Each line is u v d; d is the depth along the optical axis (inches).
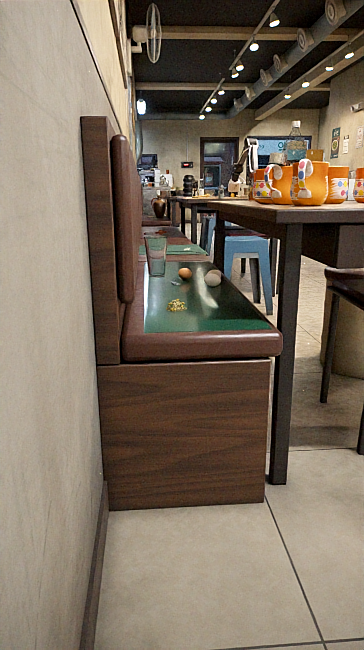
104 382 40.22
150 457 42.64
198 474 43.54
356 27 228.25
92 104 43.28
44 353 20.38
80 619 27.83
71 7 31.67
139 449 42.32
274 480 47.45
